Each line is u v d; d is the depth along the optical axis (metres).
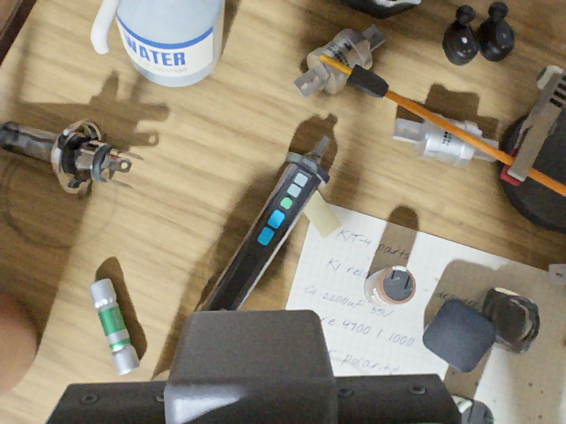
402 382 0.149
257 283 0.343
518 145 0.300
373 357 0.358
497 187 0.388
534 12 0.415
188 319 0.135
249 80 0.381
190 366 0.113
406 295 0.332
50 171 0.357
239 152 0.372
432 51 0.400
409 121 0.370
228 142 0.372
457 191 0.384
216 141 0.372
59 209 0.353
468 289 0.372
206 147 0.370
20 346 0.306
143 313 0.348
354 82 0.292
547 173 0.373
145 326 0.347
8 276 0.343
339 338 0.358
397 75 0.394
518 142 0.301
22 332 0.311
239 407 0.107
